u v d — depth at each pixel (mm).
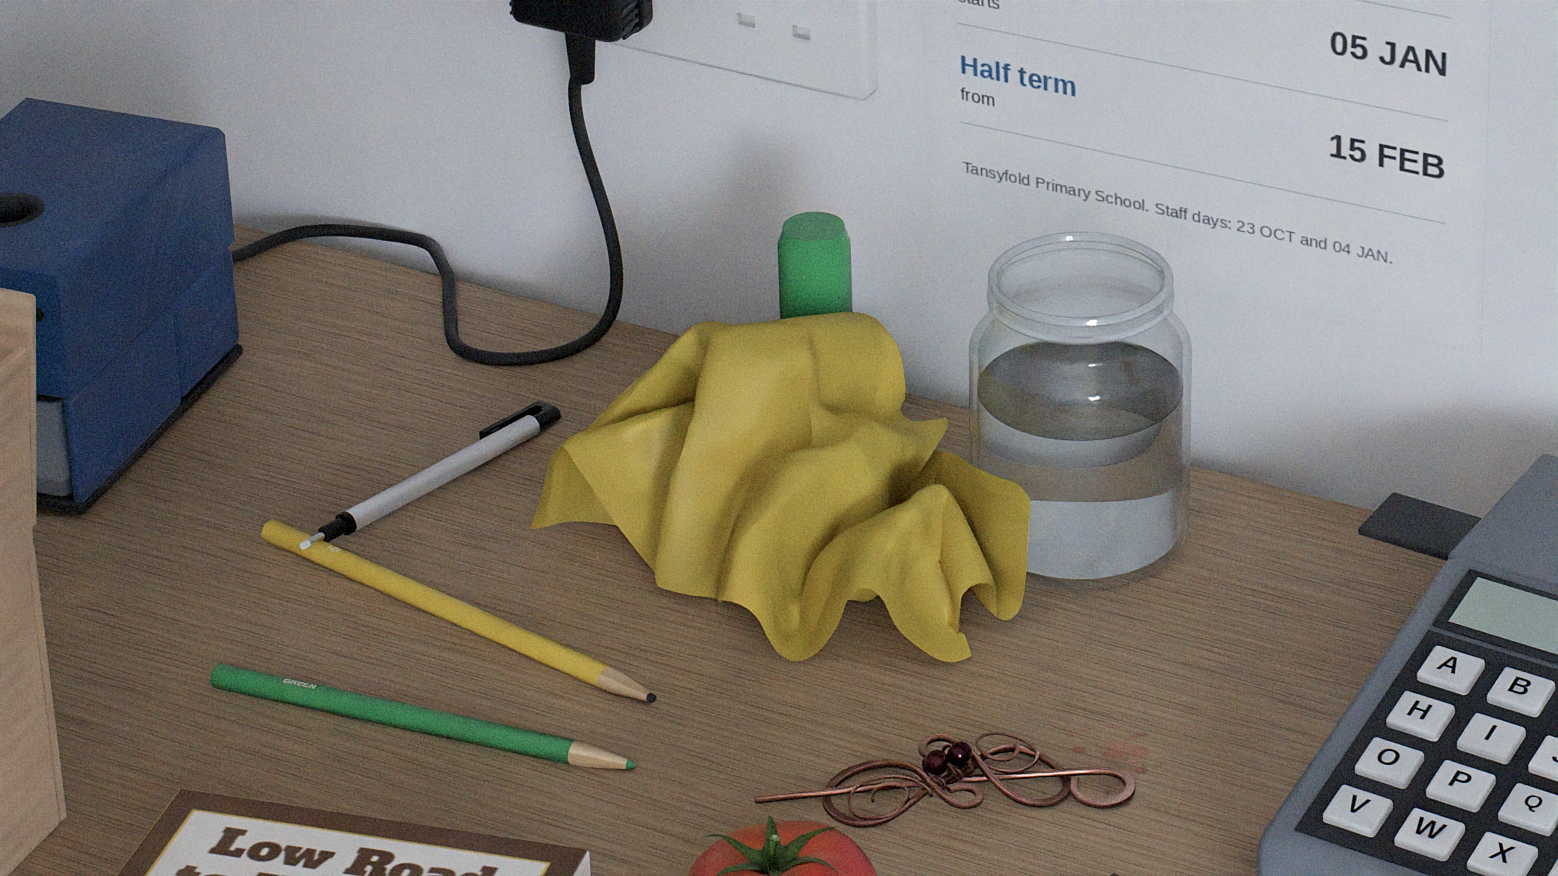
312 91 1690
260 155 1715
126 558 1496
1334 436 1556
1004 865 1353
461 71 1655
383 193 1696
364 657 1446
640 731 1412
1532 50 1459
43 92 1749
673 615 1471
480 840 1319
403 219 1697
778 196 1616
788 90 1595
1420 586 1494
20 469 1296
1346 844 1312
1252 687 1440
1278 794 1388
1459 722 1347
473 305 1653
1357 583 1495
